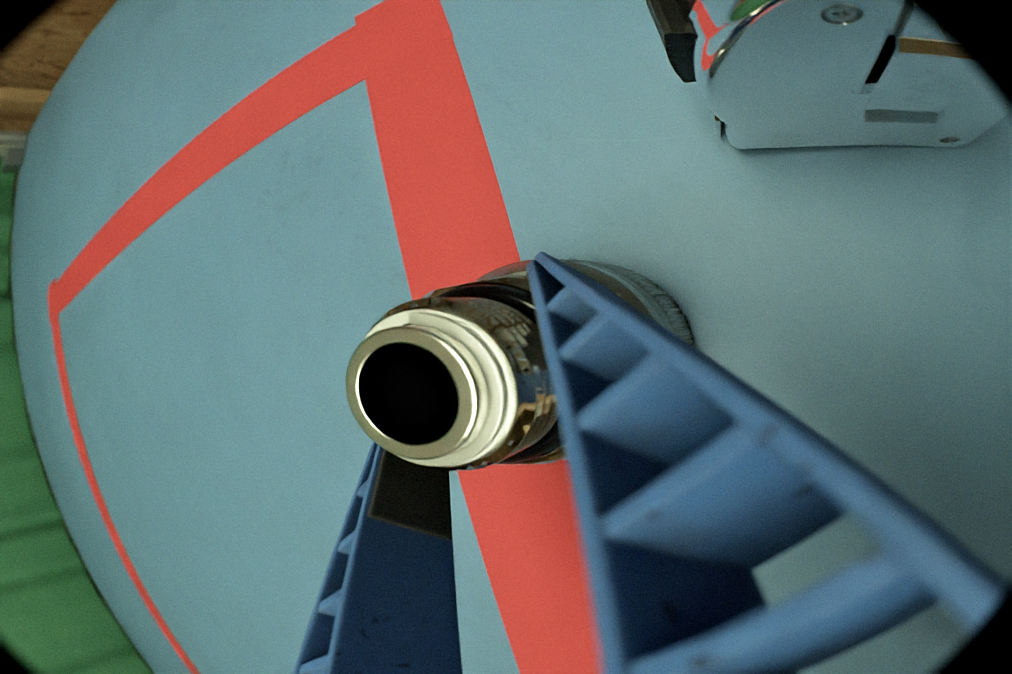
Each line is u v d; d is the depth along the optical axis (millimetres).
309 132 180
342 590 65
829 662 103
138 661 570
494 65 137
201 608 310
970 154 76
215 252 219
